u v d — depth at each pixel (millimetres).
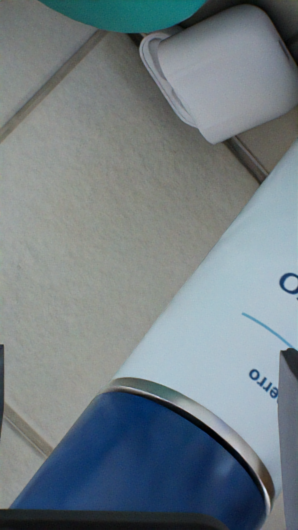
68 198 417
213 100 404
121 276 422
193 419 288
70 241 414
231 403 292
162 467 280
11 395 390
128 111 439
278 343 303
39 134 416
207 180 452
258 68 393
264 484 294
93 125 429
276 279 313
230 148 461
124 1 344
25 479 387
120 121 436
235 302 309
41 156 415
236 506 286
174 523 116
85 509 273
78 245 416
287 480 185
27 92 417
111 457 282
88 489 277
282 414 192
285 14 395
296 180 338
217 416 289
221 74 397
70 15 363
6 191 405
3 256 399
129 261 425
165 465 280
